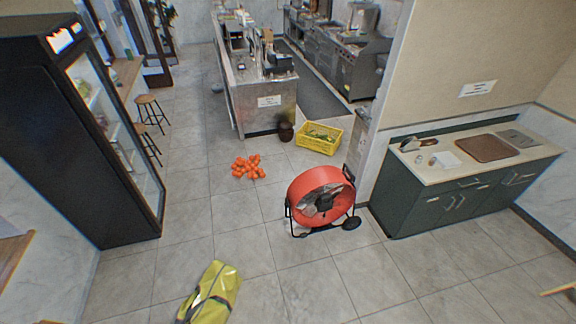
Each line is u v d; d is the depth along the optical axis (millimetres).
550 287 2164
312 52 5773
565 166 2262
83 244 2238
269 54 3489
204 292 1891
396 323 1974
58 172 1769
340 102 4702
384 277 2245
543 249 2429
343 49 4373
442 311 2034
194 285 2212
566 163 2251
